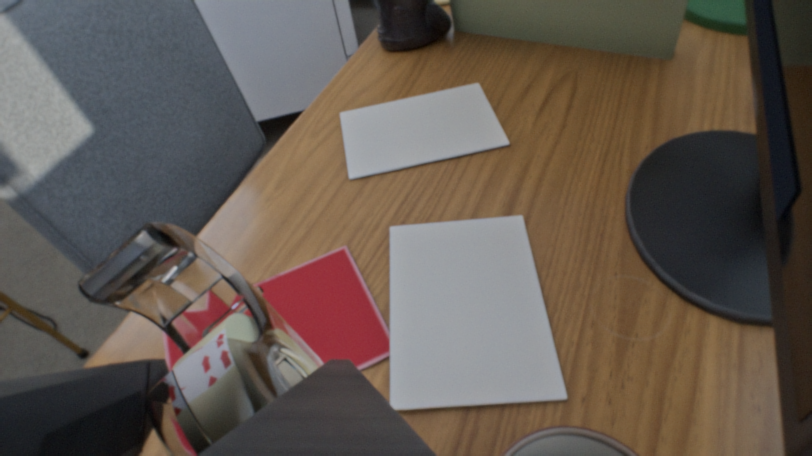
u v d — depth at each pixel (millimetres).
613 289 379
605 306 370
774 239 252
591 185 453
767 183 279
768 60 317
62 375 102
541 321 365
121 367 114
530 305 375
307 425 61
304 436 56
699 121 490
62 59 620
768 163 284
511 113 539
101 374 105
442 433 325
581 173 465
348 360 128
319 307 400
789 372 207
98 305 1427
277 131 1879
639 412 317
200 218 861
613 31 569
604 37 580
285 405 73
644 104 519
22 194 599
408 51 657
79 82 642
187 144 815
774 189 261
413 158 506
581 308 371
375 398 78
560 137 502
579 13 570
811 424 182
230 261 451
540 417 323
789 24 294
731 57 553
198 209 853
